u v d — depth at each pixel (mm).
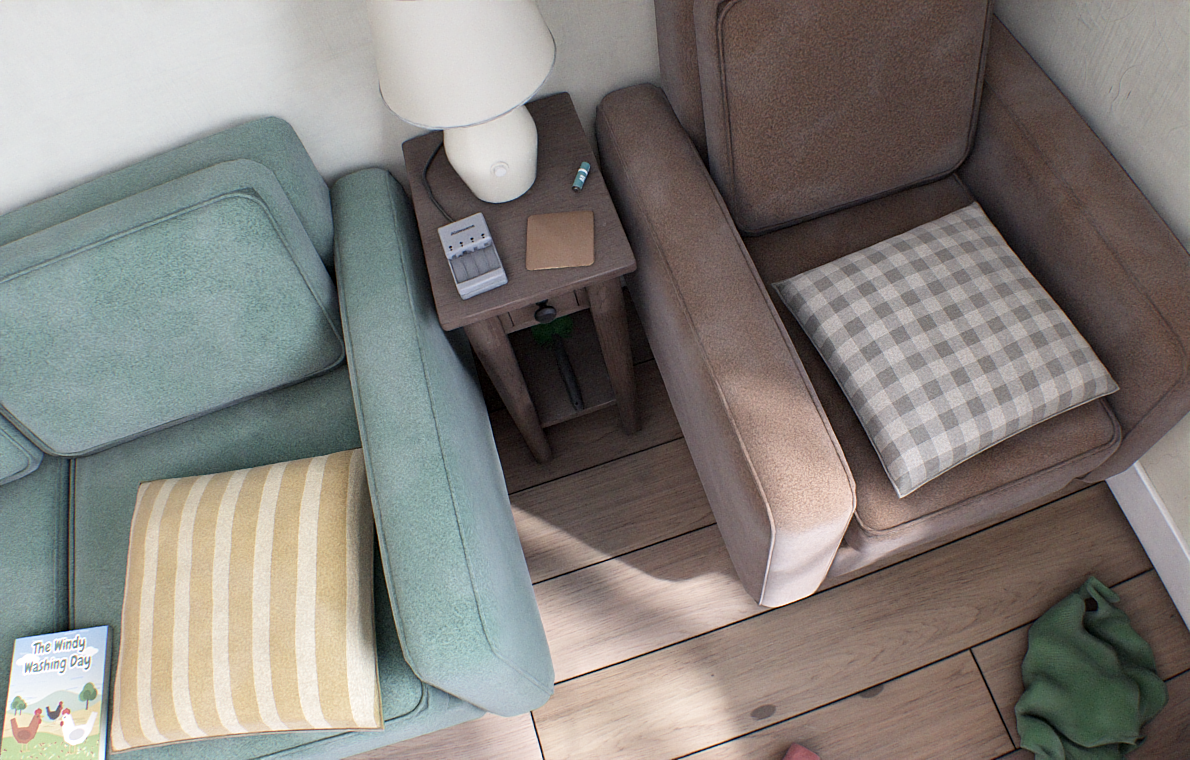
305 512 1089
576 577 1575
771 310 1131
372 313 1169
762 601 1325
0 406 1156
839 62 1127
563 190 1246
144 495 1147
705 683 1462
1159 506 1416
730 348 1093
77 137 1125
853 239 1365
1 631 1156
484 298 1164
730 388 1071
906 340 1142
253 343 1179
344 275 1218
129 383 1175
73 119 1098
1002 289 1169
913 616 1485
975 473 1171
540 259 1182
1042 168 1228
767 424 1037
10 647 1142
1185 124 1105
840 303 1195
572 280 1166
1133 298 1111
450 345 1348
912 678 1433
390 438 1072
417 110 1003
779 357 1083
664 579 1560
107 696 1092
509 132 1132
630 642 1508
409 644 951
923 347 1134
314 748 1069
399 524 1014
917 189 1415
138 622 1034
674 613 1527
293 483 1120
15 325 1036
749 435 1038
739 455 1048
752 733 1414
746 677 1461
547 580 1578
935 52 1167
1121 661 1383
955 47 1171
